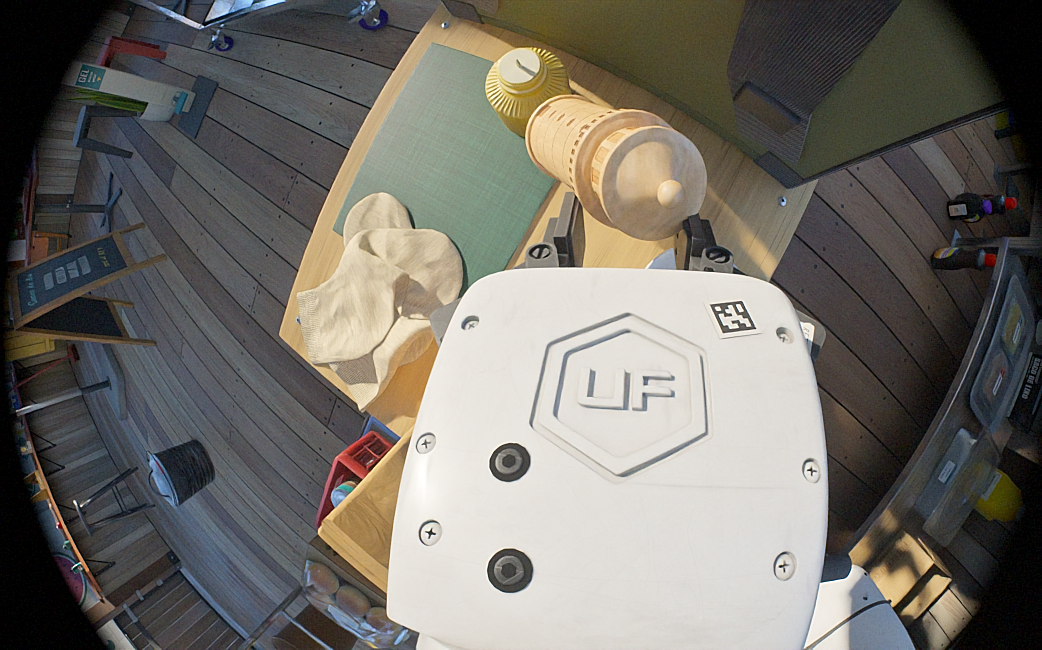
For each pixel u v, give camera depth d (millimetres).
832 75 116
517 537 59
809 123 178
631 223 135
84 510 1319
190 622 1507
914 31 65
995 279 445
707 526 54
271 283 1084
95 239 946
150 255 1257
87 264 850
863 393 797
